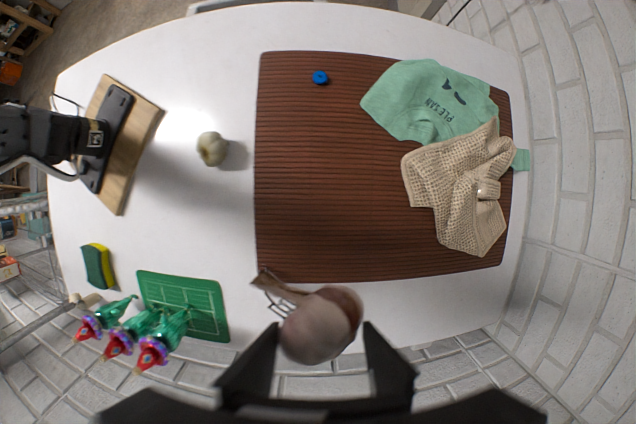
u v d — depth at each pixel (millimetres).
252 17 236
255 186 267
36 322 190
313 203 273
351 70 251
